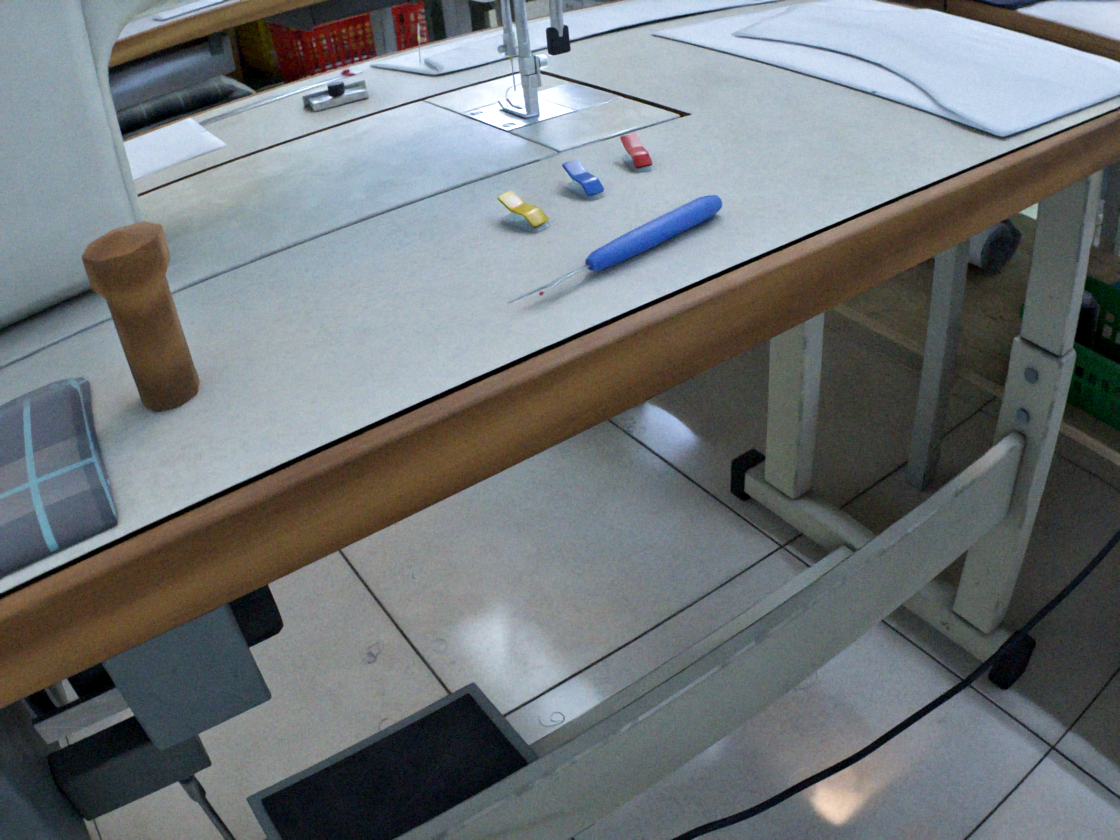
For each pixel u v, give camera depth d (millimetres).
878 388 1594
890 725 1031
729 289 395
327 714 1141
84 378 389
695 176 496
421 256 447
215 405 358
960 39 720
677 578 1283
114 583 289
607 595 1272
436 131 606
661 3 877
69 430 349
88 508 303
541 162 535
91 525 298
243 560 315
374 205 509
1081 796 883
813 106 585
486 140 579
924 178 474
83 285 455
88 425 353
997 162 490
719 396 1624
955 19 781
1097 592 1135
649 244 421
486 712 1023
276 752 1094
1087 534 1230
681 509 1399
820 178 482
